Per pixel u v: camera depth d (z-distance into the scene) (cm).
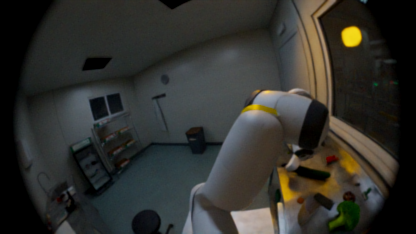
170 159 278.7
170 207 134.8
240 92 245.8
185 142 341.0
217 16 134.9
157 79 303.8
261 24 165.7
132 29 107.4
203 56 244.6
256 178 14.8
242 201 15.5
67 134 127.3
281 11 93.5
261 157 14.6
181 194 160.5
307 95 22.5
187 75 272.0
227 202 15.9
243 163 15.2
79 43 64.8
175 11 103.7
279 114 18.5
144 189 175.8
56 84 88.7
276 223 69.2
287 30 104.7
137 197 154.0
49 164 65.4
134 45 152.9
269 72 211.2
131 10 71.7
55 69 60.0
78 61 94.3
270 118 15.8
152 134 382.5
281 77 195.8
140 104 358.2
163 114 335.2
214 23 156.4
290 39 107.9
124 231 81.3
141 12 82.7
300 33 78.4
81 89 166.8
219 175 17.6
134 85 342.7
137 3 65.6
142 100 349.1
